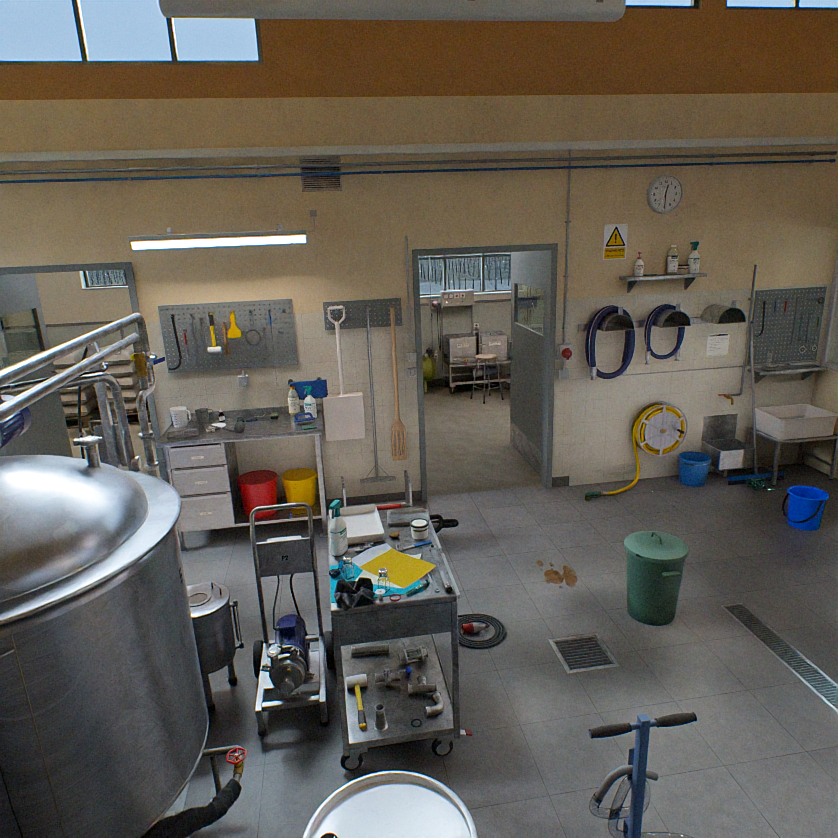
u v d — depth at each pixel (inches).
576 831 97.23
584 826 97.99
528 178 193.80
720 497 212.08
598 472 226.65
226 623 123.30
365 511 132.30
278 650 114.89
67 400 317.00
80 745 70.33
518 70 184.65
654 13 186.09
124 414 104.75
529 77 185.67
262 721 117.66
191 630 90.49
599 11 82.12
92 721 70.97
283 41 173.17
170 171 177.82
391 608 100.23
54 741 68.19
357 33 175.43
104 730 72.33
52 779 68.85
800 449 235.36
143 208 179.40
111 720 72.91
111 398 319.53
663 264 208.44
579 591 160.88
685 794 102.78
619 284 208.01
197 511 186.03
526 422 247.85
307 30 173.33
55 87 167.88
